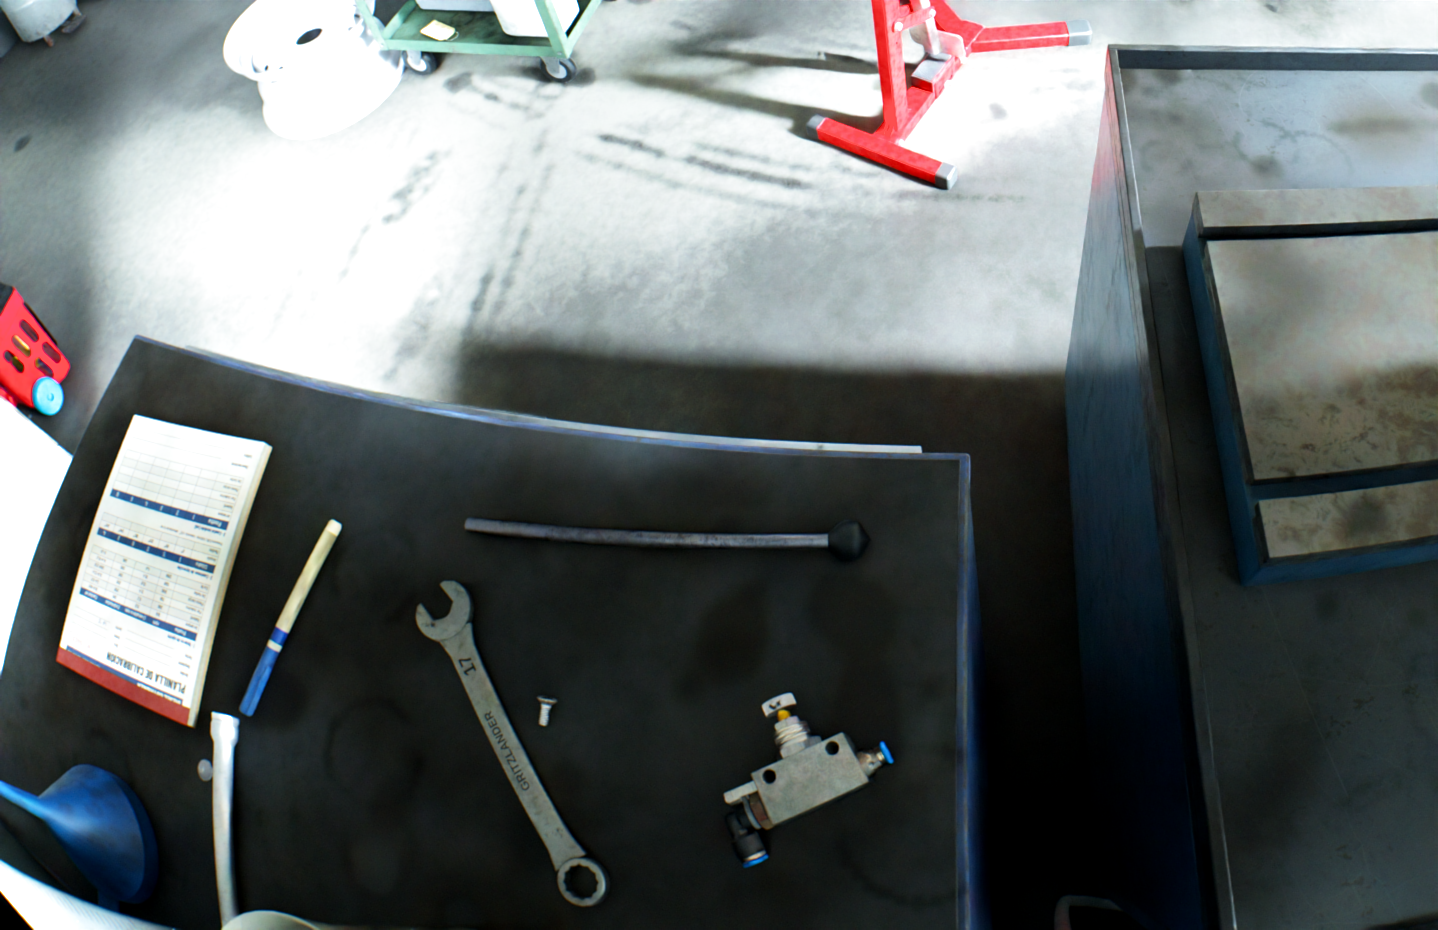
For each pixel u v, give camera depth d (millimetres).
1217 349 594
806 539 421
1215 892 323
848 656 383
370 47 1766
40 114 1471
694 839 290
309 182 1538
